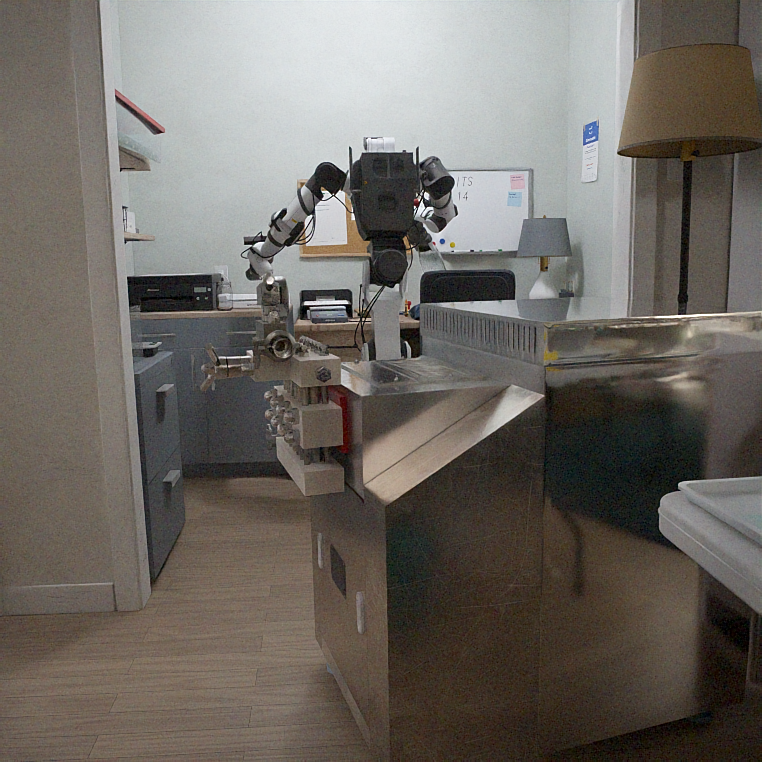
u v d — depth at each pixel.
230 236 3.883
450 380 1.513
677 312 1.466
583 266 3.766
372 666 1.420
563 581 1.408
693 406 1.442
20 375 2.105
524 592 1.384
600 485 1.401
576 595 1.422
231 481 3.529
